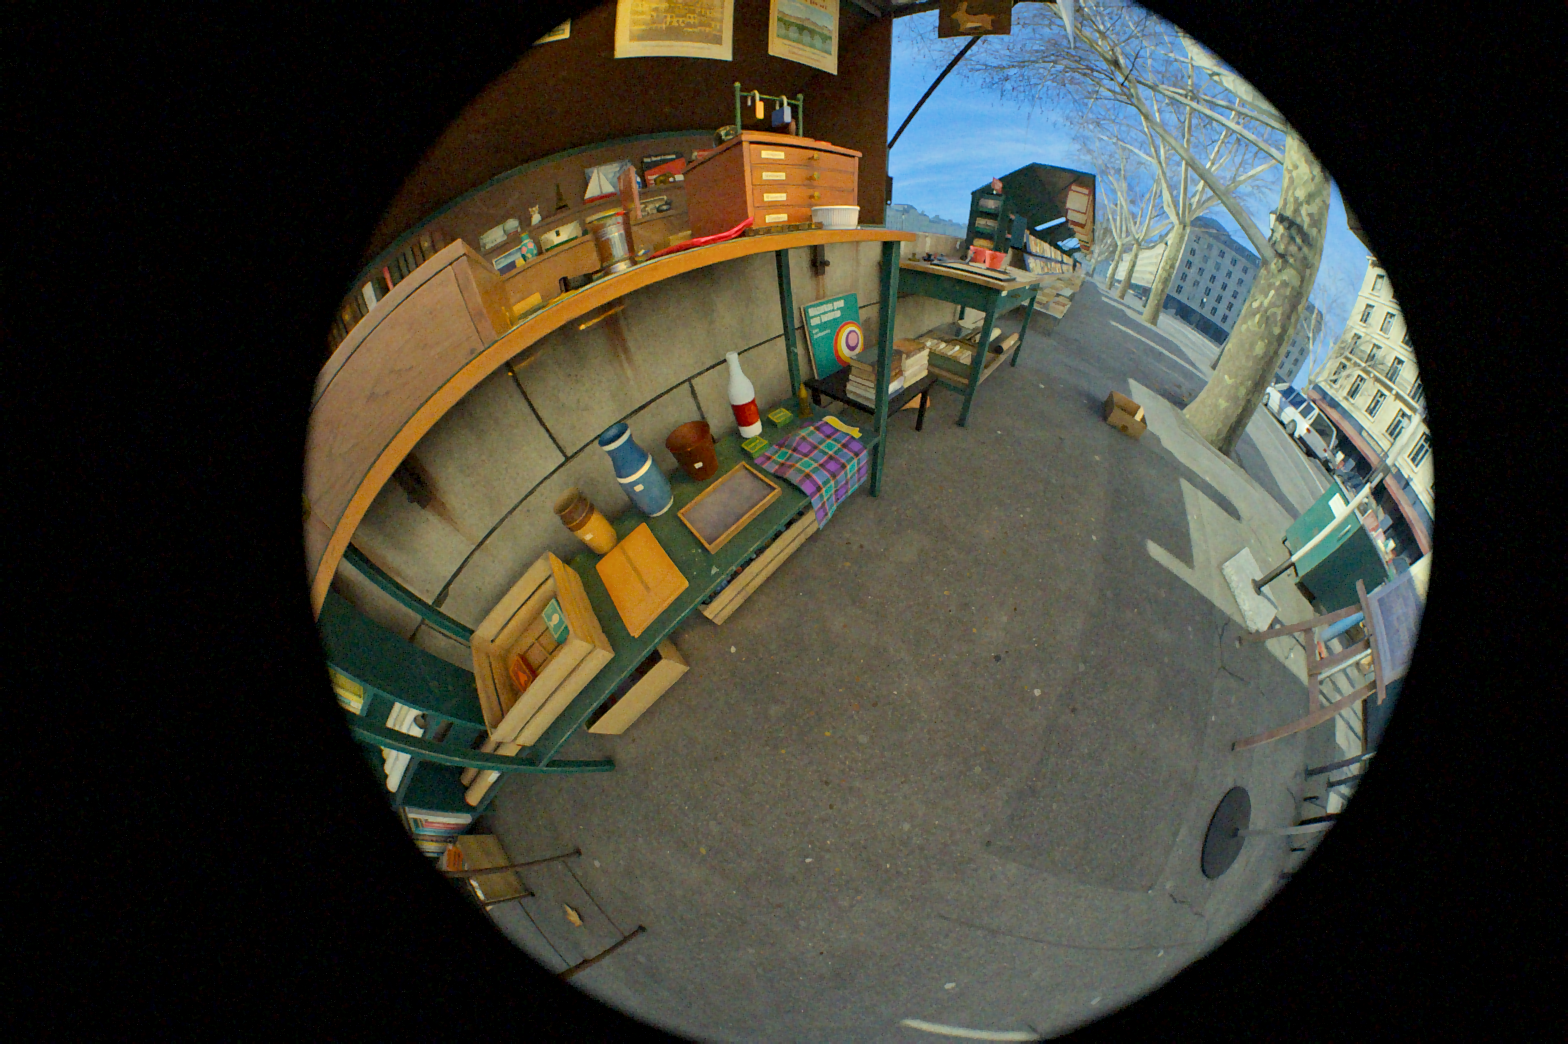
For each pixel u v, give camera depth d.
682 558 0.636
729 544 0.668
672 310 0.619
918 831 0.481
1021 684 0.735
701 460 0.737
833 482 0.824
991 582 0.956
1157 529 1.103
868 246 1.033
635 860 0.302
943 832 0.475
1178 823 0.290
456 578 0.305
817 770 0.591
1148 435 1.657
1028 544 1.054
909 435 1.433
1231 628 0.717
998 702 0.707
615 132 0.287
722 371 0.873
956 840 0.455
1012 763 0.587
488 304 0.102
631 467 0.579
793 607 0.889
